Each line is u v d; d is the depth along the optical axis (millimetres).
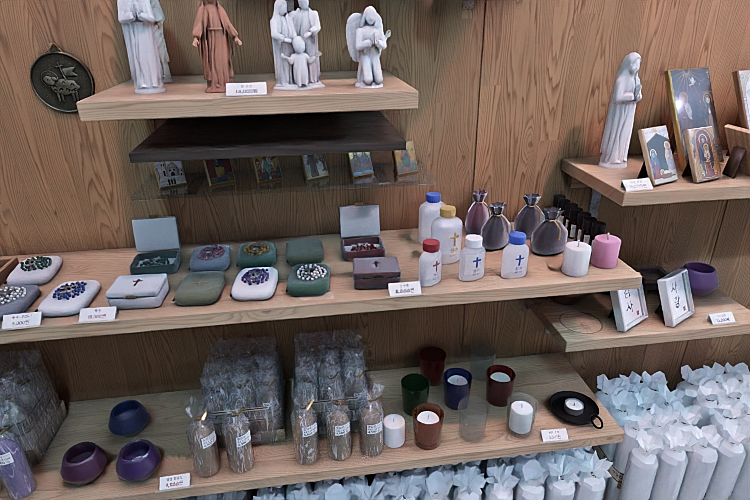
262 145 748
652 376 1324
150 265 919
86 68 882
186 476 948
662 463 1131
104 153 948
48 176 951
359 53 739
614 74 1025
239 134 817
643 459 1111
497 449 1013
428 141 1027
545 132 1054
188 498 1089
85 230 1001
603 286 888
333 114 965
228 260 937
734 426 1160
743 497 1195
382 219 1081
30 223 981
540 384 1185
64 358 1108
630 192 879
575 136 1067
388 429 1000
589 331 1023
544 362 1258
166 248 960
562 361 1261
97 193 976
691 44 1023
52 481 955
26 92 889
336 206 1055
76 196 973
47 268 905
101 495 926
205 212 1021
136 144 950
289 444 1030
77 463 922
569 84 1021
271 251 958
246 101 681
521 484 1106
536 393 1157
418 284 849
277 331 1156
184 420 1094
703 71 1009
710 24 1012
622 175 967
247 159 990
